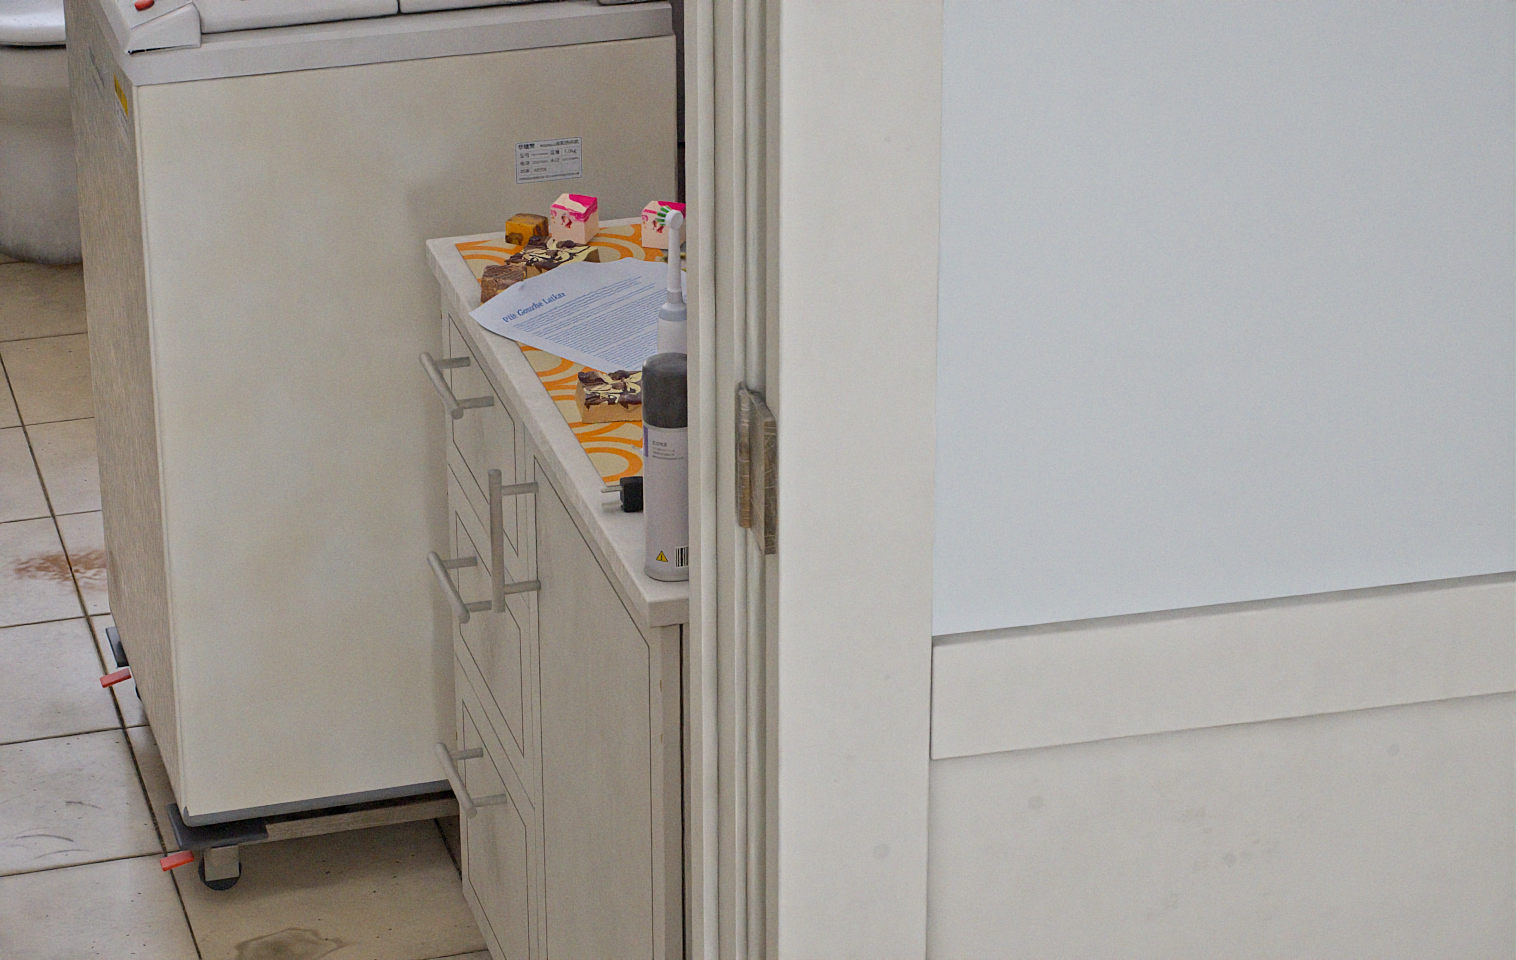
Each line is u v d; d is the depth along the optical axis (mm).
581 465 3423
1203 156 2747
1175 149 2739
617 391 3517
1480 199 2811
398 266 4110
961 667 2847
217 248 4046
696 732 2977
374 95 4028
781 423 2735
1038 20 2676
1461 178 2801
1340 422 2859
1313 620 2901
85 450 5440
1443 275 2829
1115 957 2996
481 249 3864
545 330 3683
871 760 2861
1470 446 2893
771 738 2860
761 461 2763
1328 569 2907
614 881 3490
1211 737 2936
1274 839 2986
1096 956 2992
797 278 2692
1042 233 2742
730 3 2690
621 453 3442
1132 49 2701
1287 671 2913
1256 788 2964
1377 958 3054
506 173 4103
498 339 3669
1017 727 2879
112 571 4676
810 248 2686
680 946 3341
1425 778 2996
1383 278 2819
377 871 4438
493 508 3586
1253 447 2850
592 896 3584
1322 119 2756
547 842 3745
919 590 2813
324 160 4041
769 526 2776
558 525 3530
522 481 3654
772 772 2868
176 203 4014
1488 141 2794
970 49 2673
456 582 4018
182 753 4271
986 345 2767
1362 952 3048
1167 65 2712
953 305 2748
